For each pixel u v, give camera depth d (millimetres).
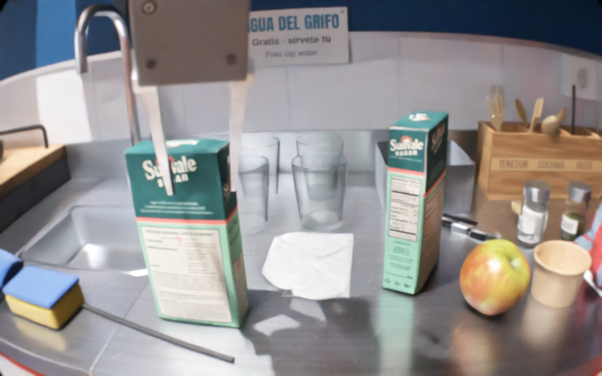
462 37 731
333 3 735
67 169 877
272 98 806
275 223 638
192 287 401
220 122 830
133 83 268
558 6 681
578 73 706
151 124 299
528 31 713
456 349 366
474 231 552
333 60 767
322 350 382
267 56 773
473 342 372
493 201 671
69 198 773
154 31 225
